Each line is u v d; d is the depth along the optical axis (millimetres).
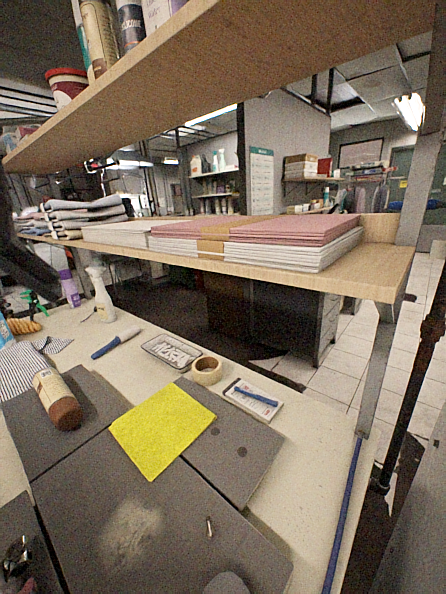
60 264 5345
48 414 581
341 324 2784
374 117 4841
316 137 2756
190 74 384
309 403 672
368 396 522
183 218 738
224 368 835
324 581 356
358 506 446
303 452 546
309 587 358
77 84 625
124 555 368
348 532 413
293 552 394
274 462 529
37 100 3018
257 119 1895
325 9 268
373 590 744
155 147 6068
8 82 2573
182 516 409
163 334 1011
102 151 863
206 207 3870
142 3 426
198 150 3747
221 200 3790
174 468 483
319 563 381
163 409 613
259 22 280
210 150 3606
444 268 372
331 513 439
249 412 657
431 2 268
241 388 705
